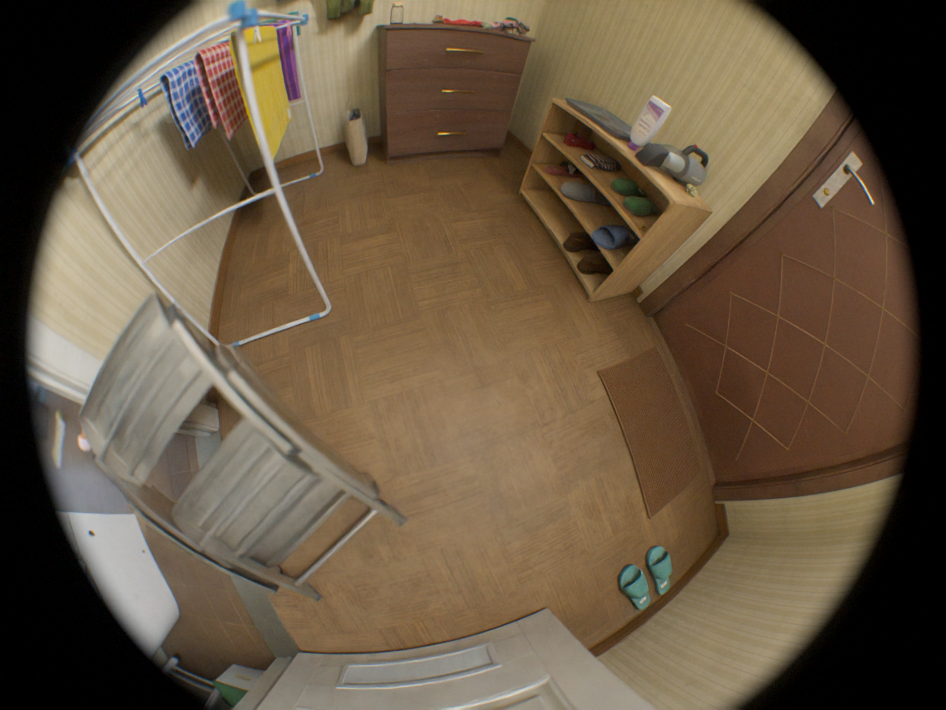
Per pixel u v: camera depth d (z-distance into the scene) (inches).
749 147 13.69
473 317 36.12
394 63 25.99
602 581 24.36
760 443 22.84
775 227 15.80
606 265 39.31
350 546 22.94
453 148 47.93
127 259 10.23
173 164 14.54
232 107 14.61
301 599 18.35
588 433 32.32
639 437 32.79
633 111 26.50
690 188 21.62
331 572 21.04
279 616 16.11
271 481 17.35
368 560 22.65
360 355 31.77
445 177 47.90
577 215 36.23
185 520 11.09
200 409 21.30
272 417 15.71
